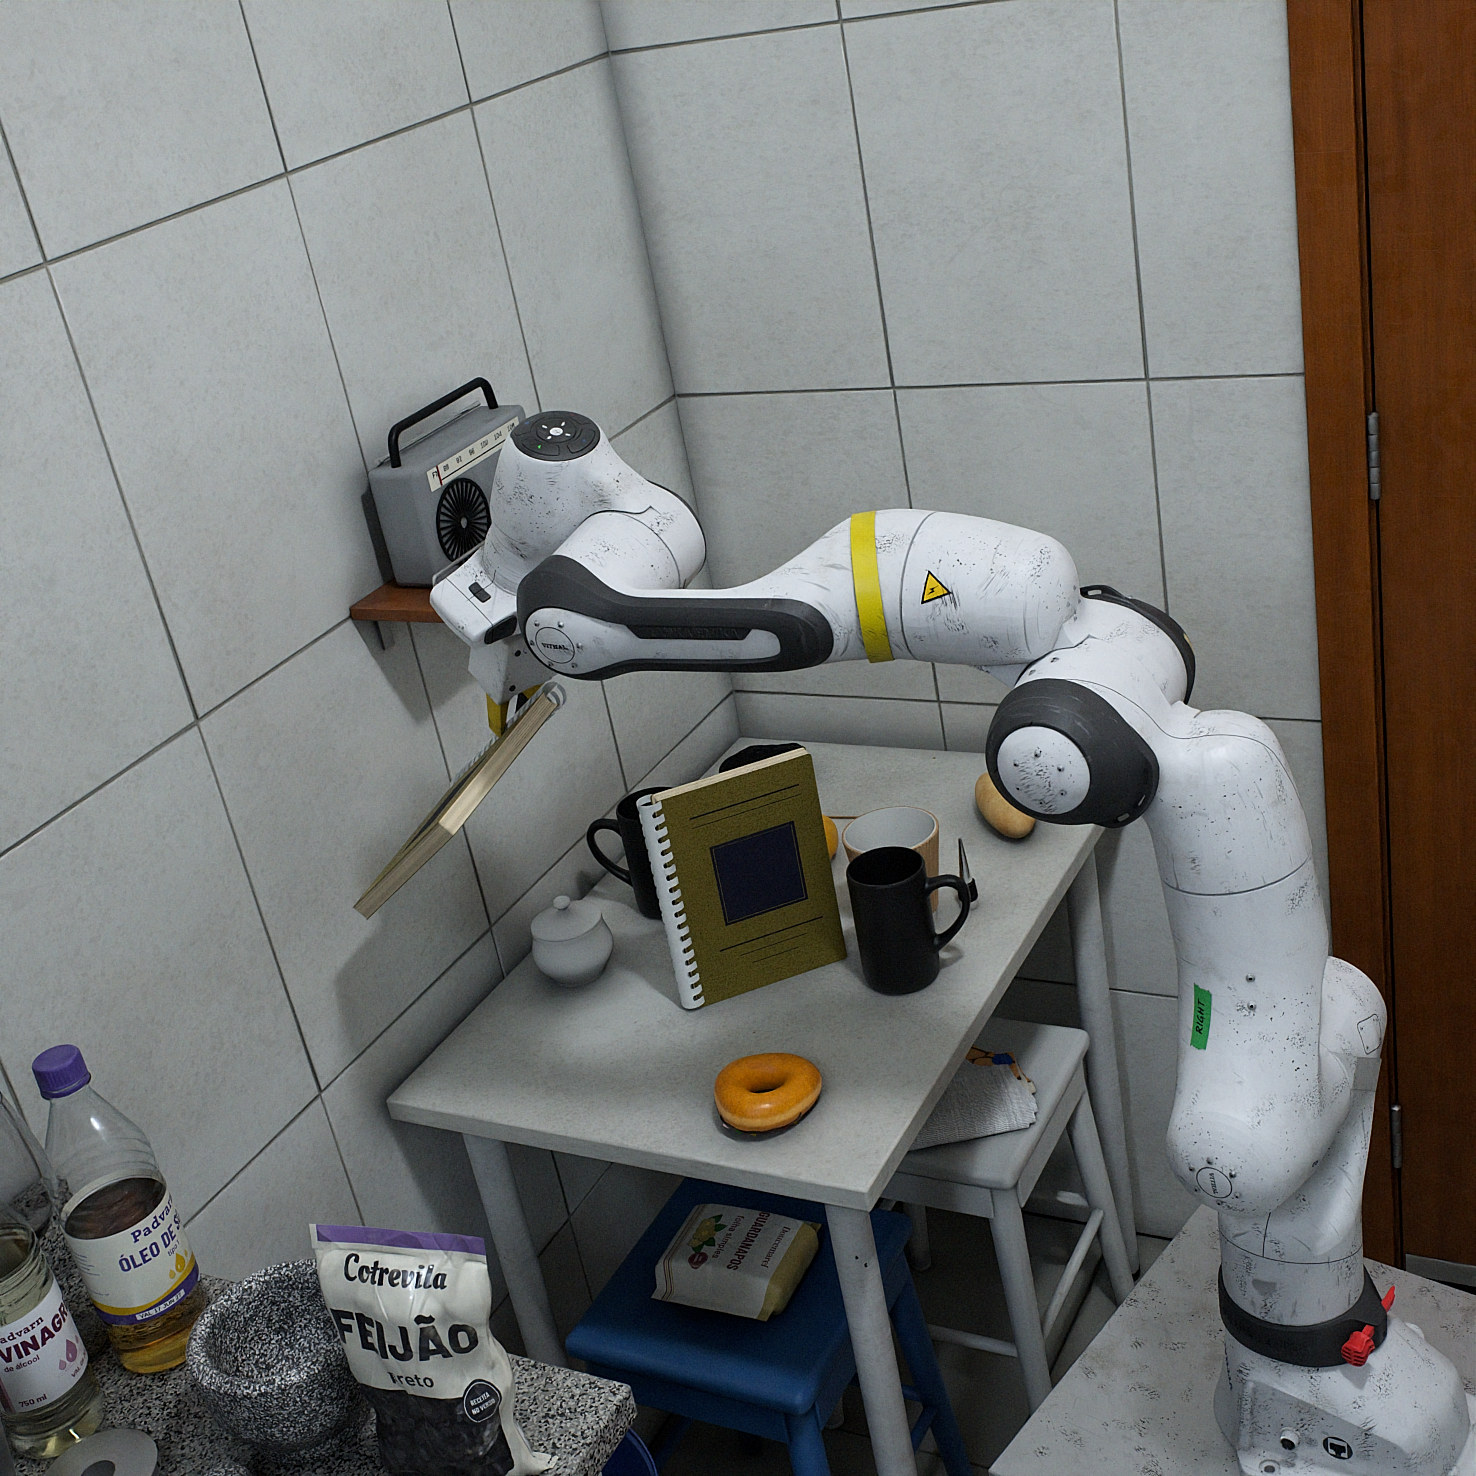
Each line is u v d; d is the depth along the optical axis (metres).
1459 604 2.037
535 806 2.157
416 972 1.986
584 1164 2.292
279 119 1.735
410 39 1.888
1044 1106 2.223
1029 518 2.223
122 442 1.596
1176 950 1.414
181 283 1.643
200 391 1.670
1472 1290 2.441
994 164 2.046
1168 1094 2.521
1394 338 1.940
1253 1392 1.531
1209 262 1.990
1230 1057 1.378
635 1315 2.031
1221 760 1.322
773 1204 2.152
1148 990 2.458
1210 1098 1.377
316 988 1.851
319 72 1.777
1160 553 2.168
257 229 1.719
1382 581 2.064
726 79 2.142
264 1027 1.790
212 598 1.698
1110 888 2.412
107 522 1.588
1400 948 2.262
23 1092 1.547
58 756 1.557
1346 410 1.984
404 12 1.877
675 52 2.156
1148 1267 2.596
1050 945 2.496
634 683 2.325
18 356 1.499
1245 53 1.879
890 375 2.221
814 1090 1.780
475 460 1.883
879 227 2.140
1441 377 1.937
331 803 1.854
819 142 2.126
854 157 2.116
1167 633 1.409
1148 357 2.067
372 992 1.925
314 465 1.803
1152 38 1.913
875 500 2.307
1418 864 2.201
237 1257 1.777
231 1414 1.283
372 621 1.892
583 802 2.244
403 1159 1.986
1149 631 1.397
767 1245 2.009
